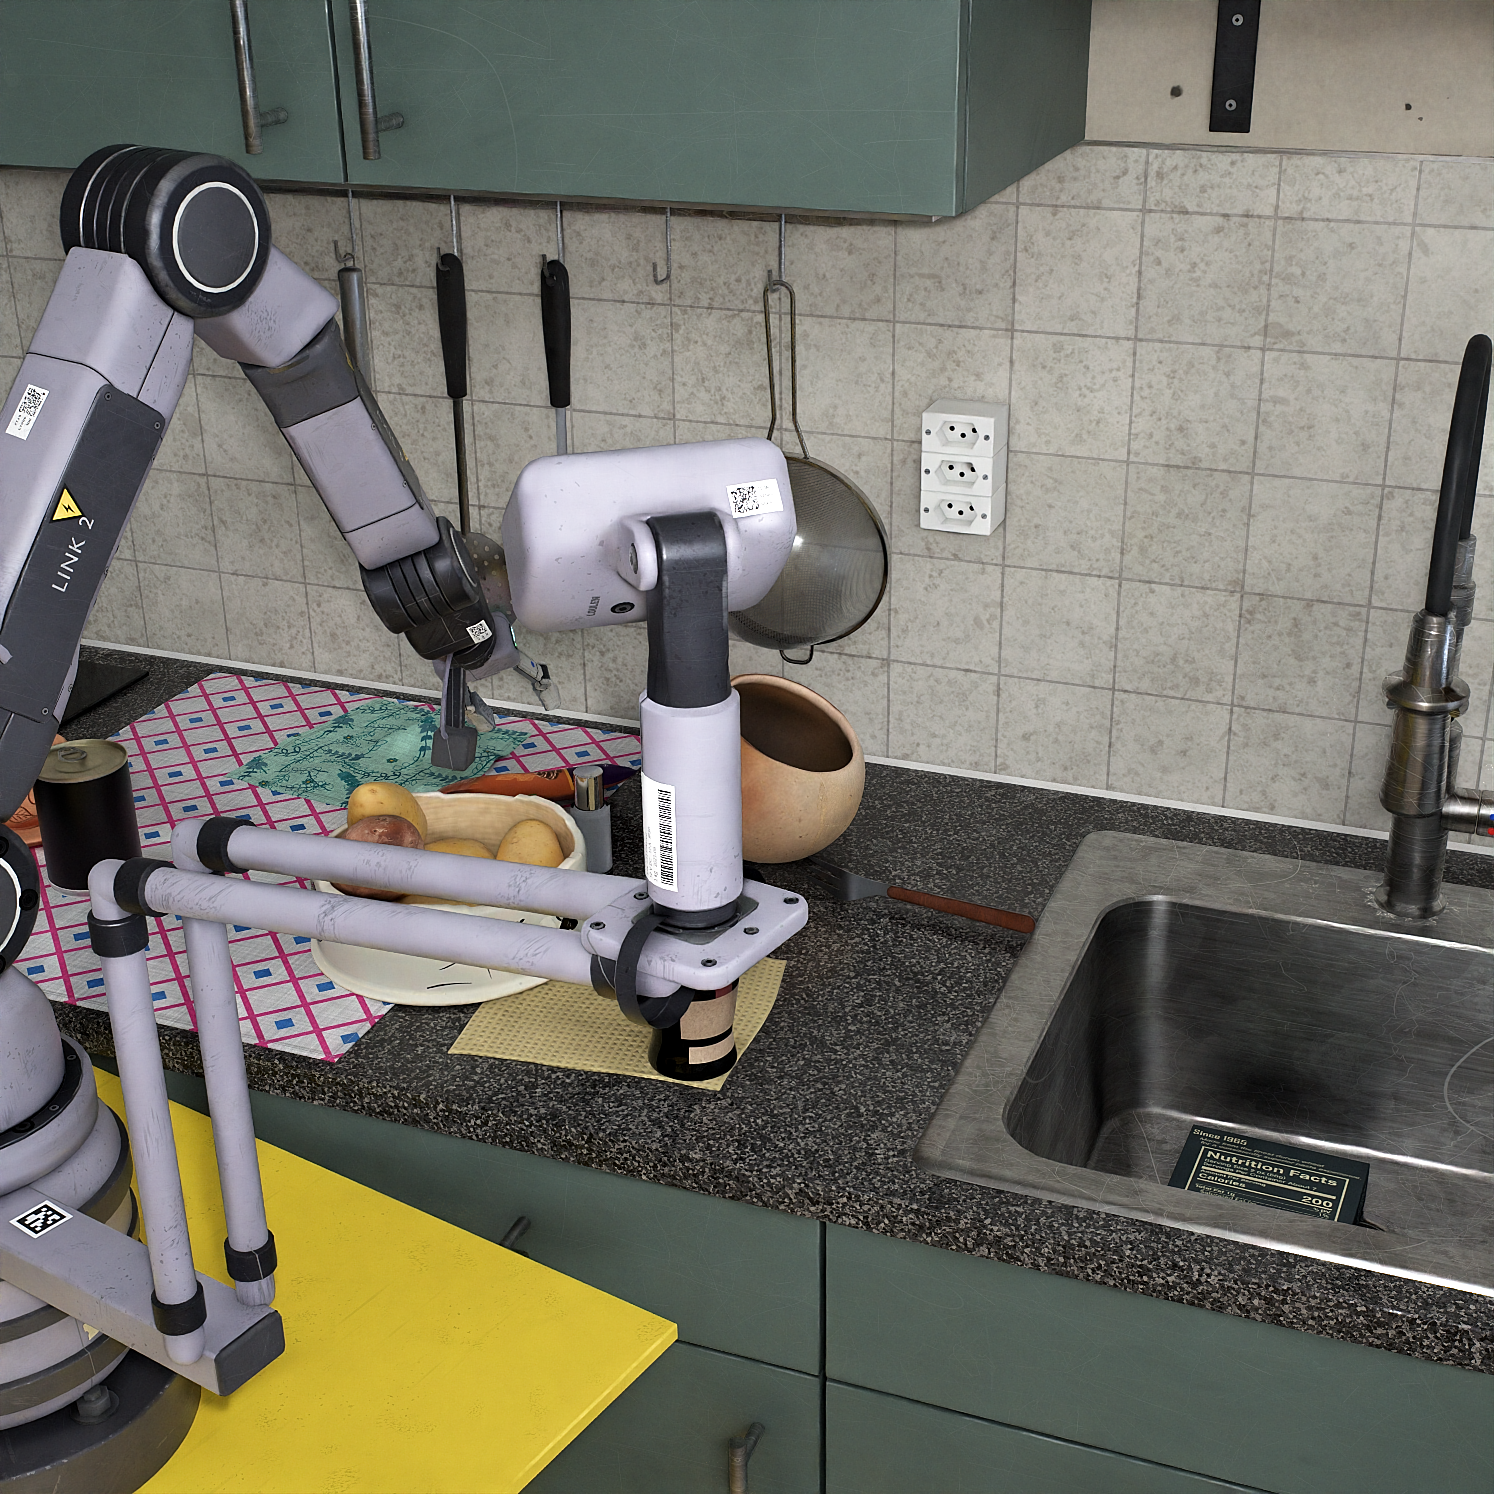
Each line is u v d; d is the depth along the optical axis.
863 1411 1.404
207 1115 1.528
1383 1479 1.269
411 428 1.929
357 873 0.821
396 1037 1.476
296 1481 1.139
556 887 0.768
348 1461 1.152
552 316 1.755
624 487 0.678
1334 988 1.616
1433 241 1.537
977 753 1.845
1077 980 1.555
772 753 1.774
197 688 2.061
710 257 1.752
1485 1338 1.180
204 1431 1.175
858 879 1.638
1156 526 1.702
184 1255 0.923
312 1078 1.444
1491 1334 1.178
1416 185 1.526
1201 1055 1.678
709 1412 1.458
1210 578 1.702
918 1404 1.386
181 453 2.038
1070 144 1.566
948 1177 1.317
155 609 2.128
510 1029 1.482
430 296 1.866
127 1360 1.162
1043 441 1.708
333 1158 1.497
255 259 1.080
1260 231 1.580
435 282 1.859
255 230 1.074
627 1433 1.497
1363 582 1.657
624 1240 1.423
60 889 1.666
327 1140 1.492
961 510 1.738
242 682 2.074
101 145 1.526
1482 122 1.502
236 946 1.594
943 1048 1.453
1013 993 1.510
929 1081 1.416
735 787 0.687
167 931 1.617
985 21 1.311
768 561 0.705
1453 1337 1.188
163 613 2.126
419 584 1.262
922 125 1.298
